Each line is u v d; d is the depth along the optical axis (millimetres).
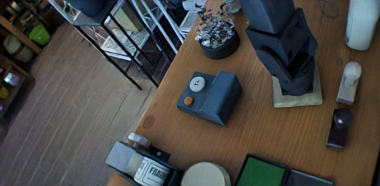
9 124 2216
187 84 509
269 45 339
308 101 408
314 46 366
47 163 1782
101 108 1844
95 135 1741
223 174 391
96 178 1564
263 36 331
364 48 416
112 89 1896
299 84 386
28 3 2815
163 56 1870
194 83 491
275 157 401
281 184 373
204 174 401
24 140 2012
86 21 1193
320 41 471
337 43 455
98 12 1183
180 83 544
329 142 359
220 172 393
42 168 1780
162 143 489
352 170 343
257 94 468
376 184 339
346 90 386
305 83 387
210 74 527
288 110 431
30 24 2669
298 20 323
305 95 414
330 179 351
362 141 357
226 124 461
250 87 480
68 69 2238
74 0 1074
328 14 493
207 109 431
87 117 1853
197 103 475
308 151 385
